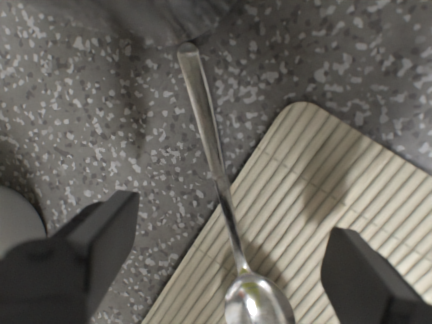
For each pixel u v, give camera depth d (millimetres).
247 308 137
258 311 137
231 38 121
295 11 115
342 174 120
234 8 119
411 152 116
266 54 120
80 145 146
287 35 117
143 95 134
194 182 137
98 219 82
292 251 131
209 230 137
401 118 114
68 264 61
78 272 69
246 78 123
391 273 81
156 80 132
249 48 121
